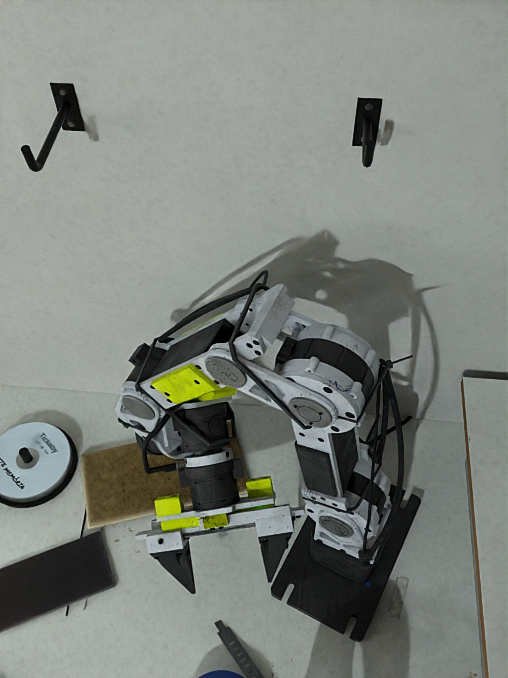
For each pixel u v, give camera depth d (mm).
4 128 689
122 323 930
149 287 864
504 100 608
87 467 991
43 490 963
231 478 824
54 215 780
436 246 757
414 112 627
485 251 756
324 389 604
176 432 863
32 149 707
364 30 571
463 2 544
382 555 913
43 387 1087
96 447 1024
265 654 853
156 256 817
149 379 744
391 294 828
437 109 622
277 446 1021
